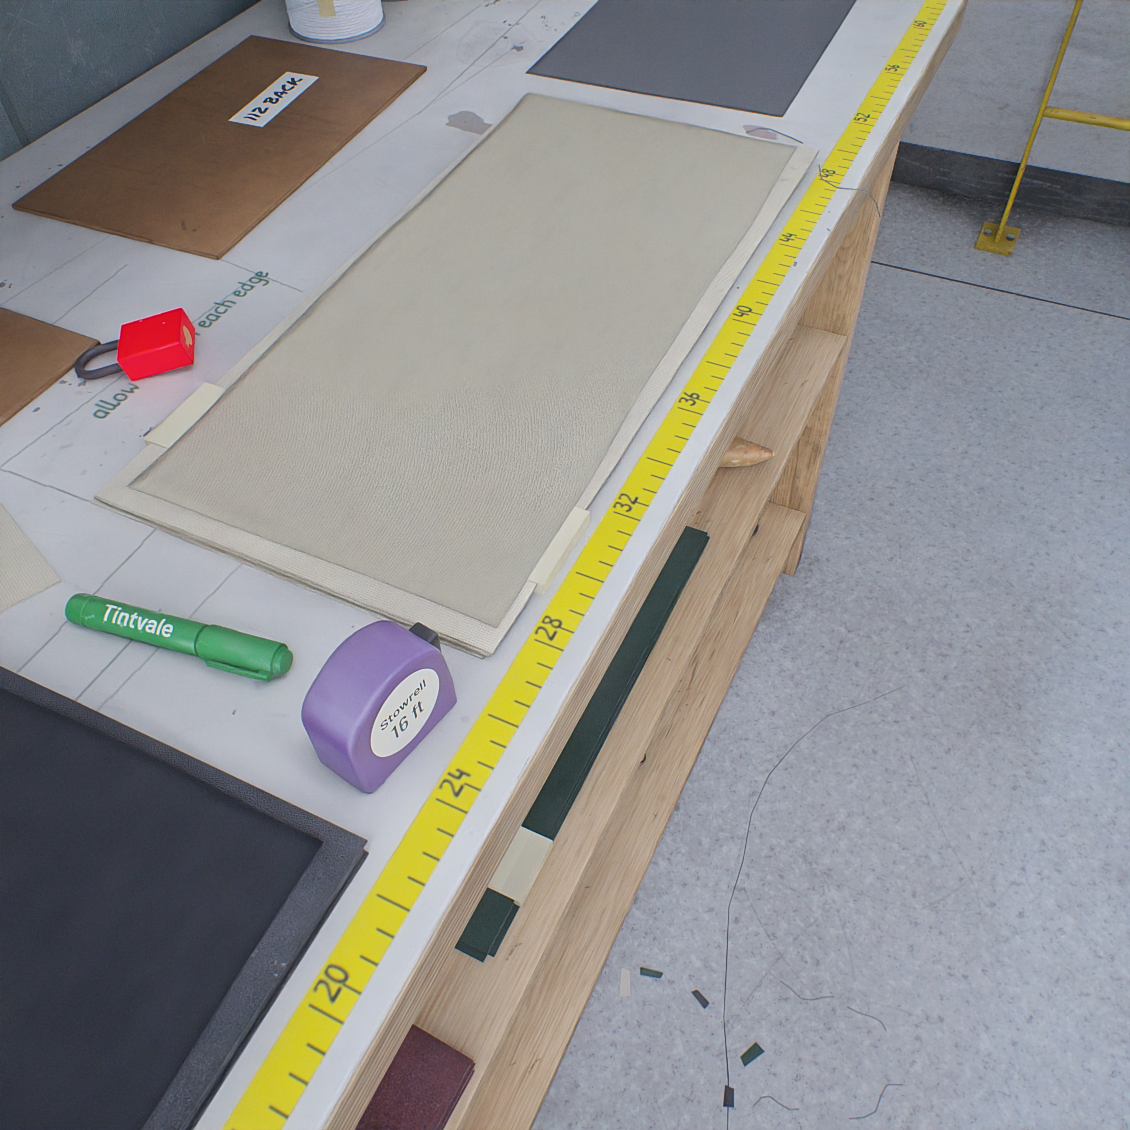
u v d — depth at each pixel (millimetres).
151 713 514
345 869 442
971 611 1658
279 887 436
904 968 1297
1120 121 2053
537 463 609
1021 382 2019
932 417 1961
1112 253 2291
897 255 2314
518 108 900
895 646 1617
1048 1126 1181
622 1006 1276
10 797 468
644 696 982
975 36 2222
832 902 1354
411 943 435
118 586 569
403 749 483
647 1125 1191
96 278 765
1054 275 2245
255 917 428
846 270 1269
